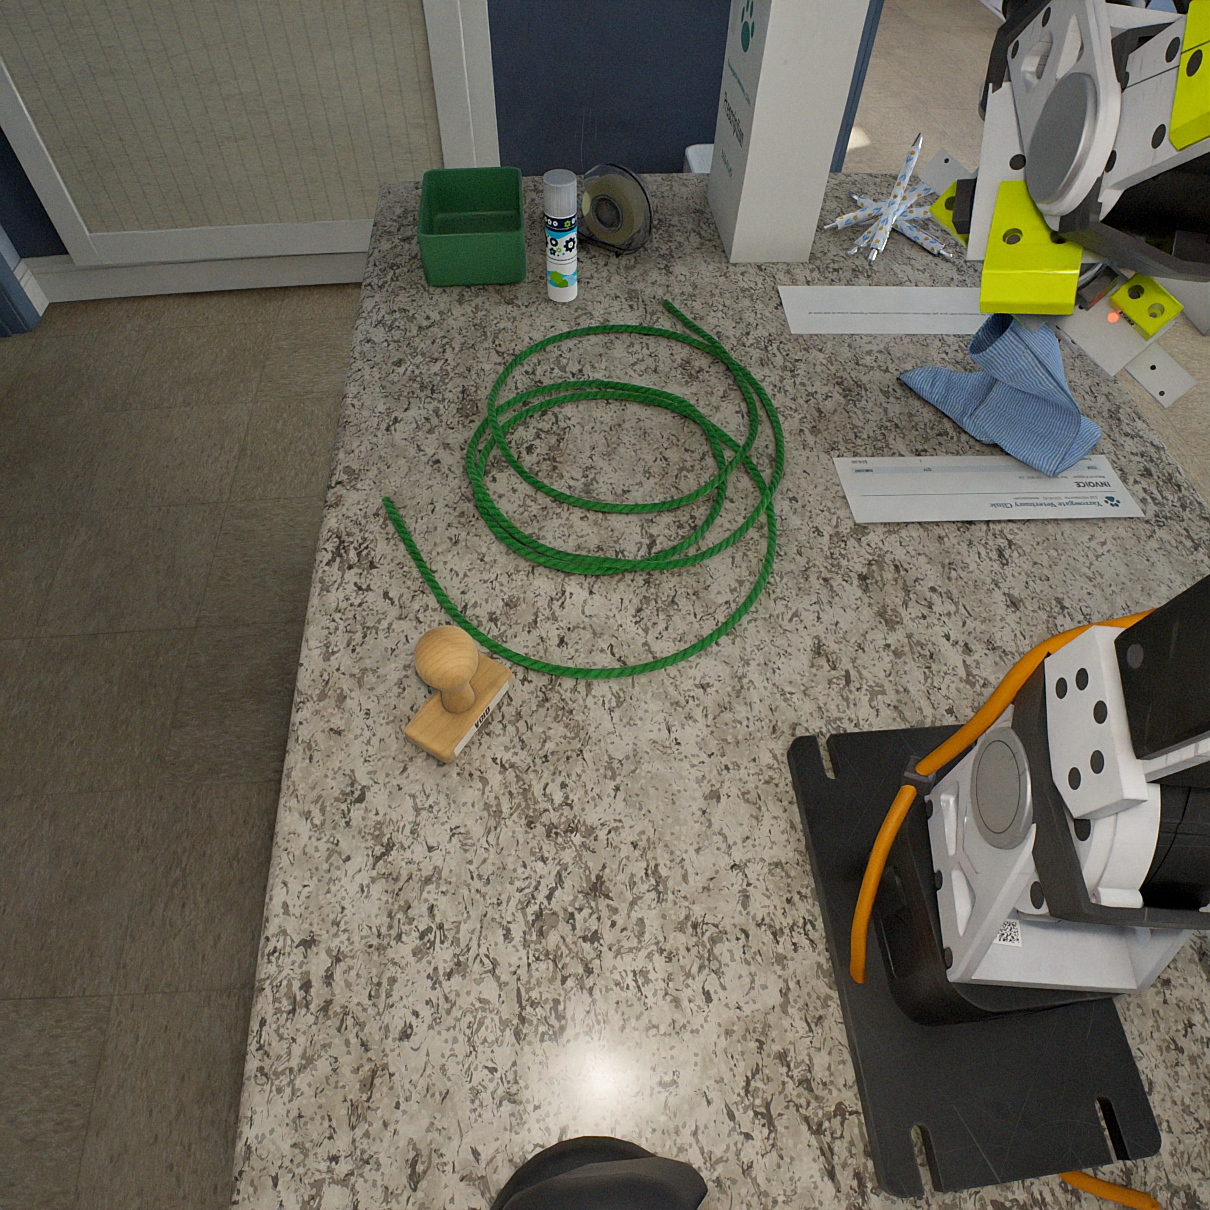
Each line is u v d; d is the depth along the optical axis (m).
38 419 1.652
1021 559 0.502
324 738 0.418
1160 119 0.206
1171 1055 0.334
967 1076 0.321
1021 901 0.249
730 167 0.669
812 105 0.588
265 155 1.632
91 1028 0.978
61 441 1.613
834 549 0.503
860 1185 0.306
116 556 1.435
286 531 1.479
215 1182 0.886
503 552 0.495
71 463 1.575
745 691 0.441
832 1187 0.305
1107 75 0.226
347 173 1.681
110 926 1.054
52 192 1.640
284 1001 0.342
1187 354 1.892
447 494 0.523
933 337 0.639
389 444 0.549
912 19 3.286
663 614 0.470
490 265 0.647
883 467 0.547
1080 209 0.245
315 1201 0.298
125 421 1.651
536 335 0.626
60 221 1.697
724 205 0.700
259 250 1.807
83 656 1.307
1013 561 0.501
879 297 0.667
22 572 1.408
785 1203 0.302
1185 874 0.215
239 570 1.422
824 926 0.365
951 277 0.694
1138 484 0.546
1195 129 0.187
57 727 1.228
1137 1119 0.310
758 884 0.378
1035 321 0.419
